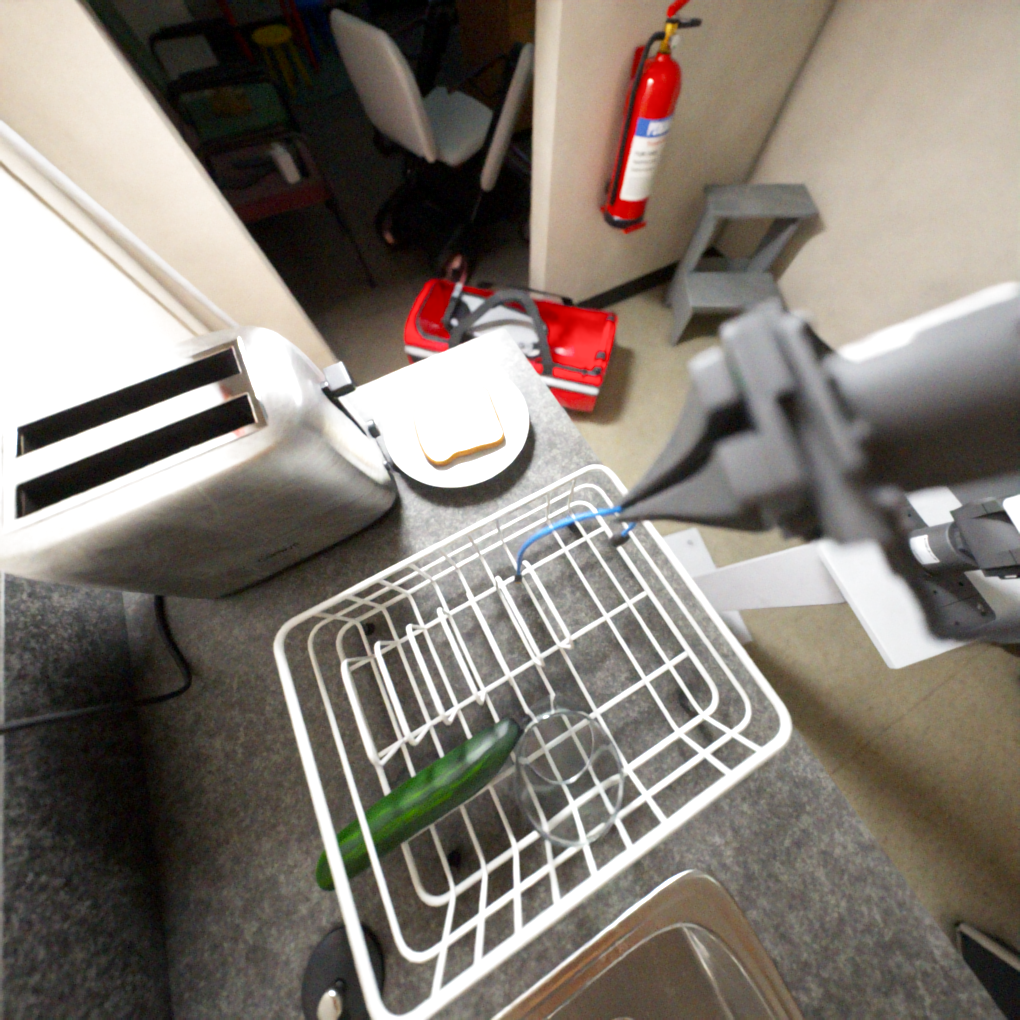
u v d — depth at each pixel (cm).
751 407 10.5
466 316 130.1
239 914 29.9
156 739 34.8
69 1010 23.4
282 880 30.7
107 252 73.6
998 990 82.8
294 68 282.5
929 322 10.3
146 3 155.4
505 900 25.1
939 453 9.7
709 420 11.5
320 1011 26.0
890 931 29.1
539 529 42.4
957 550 40.3
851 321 145.3
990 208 103.3
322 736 34.7
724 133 130.5
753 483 9.8
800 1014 27.3
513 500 43.9
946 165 106.7
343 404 34.5
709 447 13.7
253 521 29.8
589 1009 37.8
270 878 30.8
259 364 28.2
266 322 107.8
